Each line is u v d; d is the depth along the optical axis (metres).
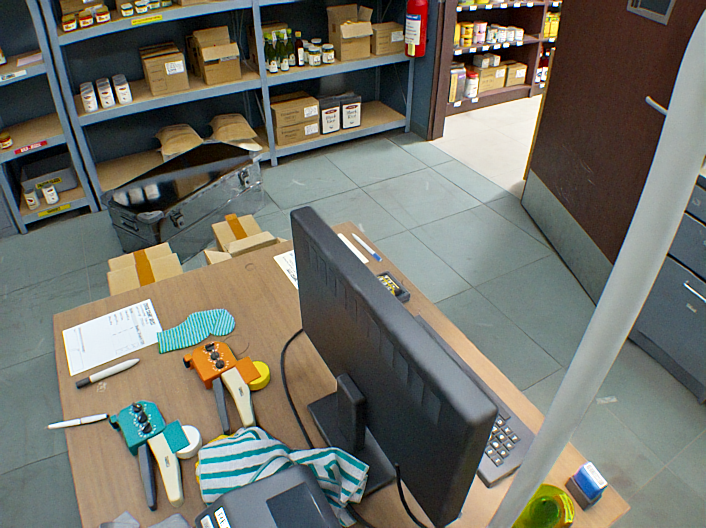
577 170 2.201
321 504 0.612
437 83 3.316
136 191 2.378
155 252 1.949
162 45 2.870
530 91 4.228
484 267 2.392
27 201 2.675
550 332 2.036
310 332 0.884
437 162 3.306
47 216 2.734
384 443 0.704
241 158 2.646
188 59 3.084
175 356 0.985
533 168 2.639
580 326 2.057
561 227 2.391
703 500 1.399
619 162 1.873
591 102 2.021
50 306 2.218
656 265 0.237
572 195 2.265
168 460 0.769
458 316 2.124
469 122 3.846
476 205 2.854
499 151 3.421
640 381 1.800
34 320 2.140
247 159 2.635
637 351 1.926
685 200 0.211
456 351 0.981
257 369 0.922
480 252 2.490
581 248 2.223
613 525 1.347
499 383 0.916
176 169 2.556
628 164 1.813
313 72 3.060
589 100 2.035
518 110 4.039
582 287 2.241
